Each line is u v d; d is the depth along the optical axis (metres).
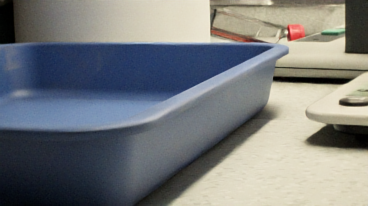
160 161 0.359
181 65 0.589
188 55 0.587
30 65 0.622
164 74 0.593
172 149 0.372
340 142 0.456
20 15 0.660
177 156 0.381
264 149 0.445
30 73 0.622
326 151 0.436
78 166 0.313
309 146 0.449
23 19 0.656
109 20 0.625
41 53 0.621
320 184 0.374
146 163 0.342
